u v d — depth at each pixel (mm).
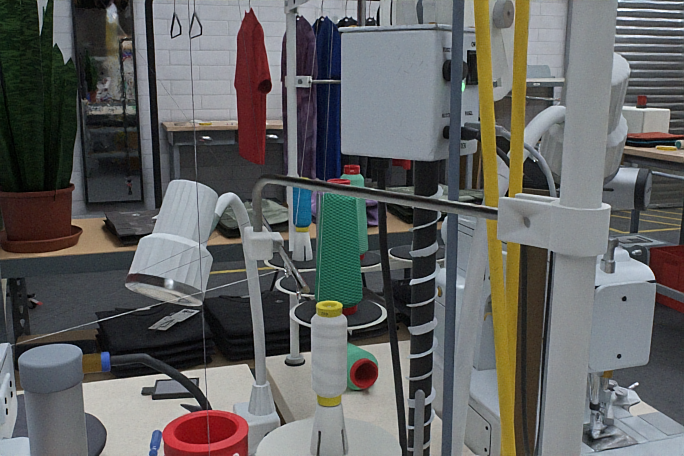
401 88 518
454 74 496
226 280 4512
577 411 295
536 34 6274
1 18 1392
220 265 4860
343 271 887
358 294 904
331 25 3004
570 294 285
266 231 428
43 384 415
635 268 846
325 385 593
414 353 684
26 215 1517
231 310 1884
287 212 1790
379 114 533
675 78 6768
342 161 3349
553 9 6274
